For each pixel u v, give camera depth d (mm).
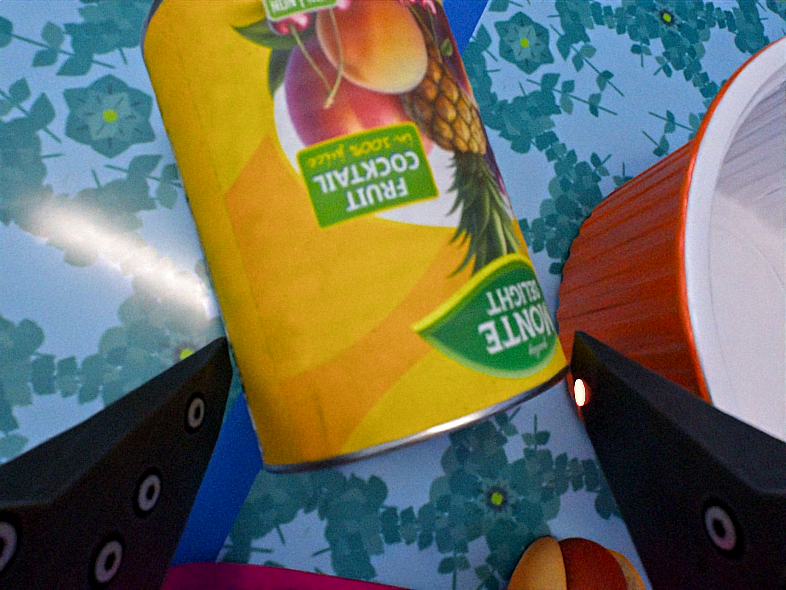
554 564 153
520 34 213
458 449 177
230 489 155
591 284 172
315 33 104
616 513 189
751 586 73
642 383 99
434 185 106
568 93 215
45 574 71
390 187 103
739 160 207
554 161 207
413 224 103
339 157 102
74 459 80
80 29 165
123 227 159
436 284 102
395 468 170
